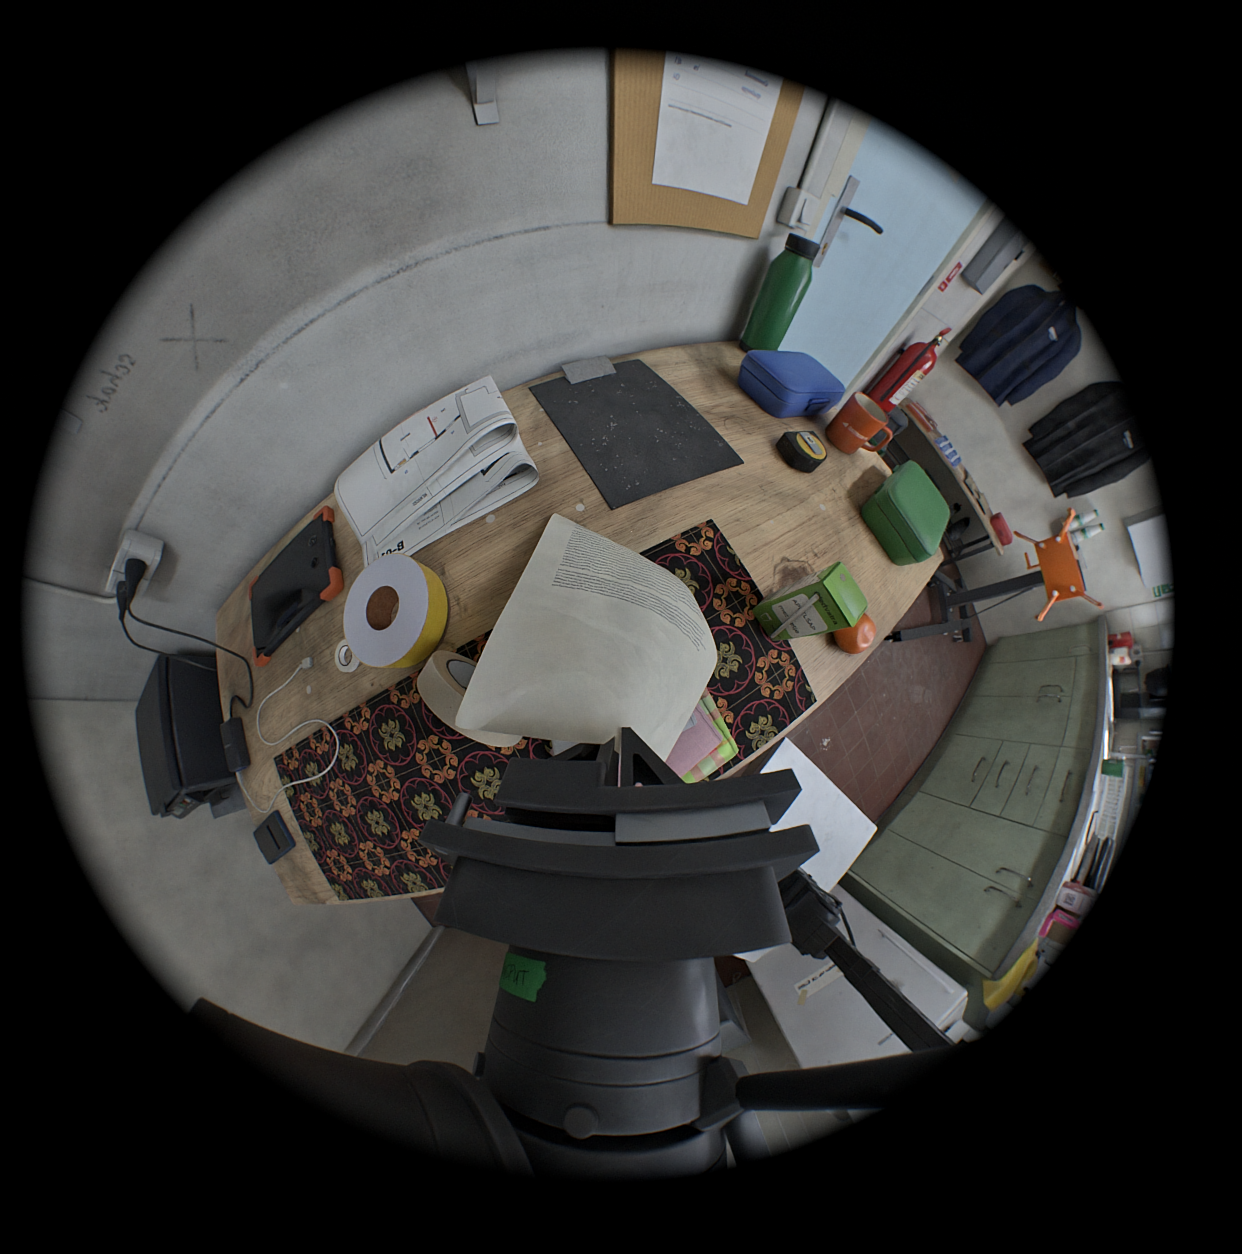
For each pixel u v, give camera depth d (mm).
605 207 138
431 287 175
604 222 160
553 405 361
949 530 979
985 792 416
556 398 365
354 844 229
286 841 211
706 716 250
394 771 256
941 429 821
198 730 237
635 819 58
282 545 330
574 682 122
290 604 289
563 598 182
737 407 366
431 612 257
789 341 480
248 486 224
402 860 229
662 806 58
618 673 136
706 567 302
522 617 161
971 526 906
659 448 338
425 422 272
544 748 265
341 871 216
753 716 267
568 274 228
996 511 694
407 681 279
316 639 292
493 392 272
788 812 369
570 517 319
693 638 222
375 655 241
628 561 236
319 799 241
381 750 261
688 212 148
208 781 212
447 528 320
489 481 309
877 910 466
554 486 329
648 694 152
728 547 307
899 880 457
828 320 405
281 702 272
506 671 127
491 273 191
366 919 535
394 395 287
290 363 148
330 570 296
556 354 361
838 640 266
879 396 718
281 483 268
